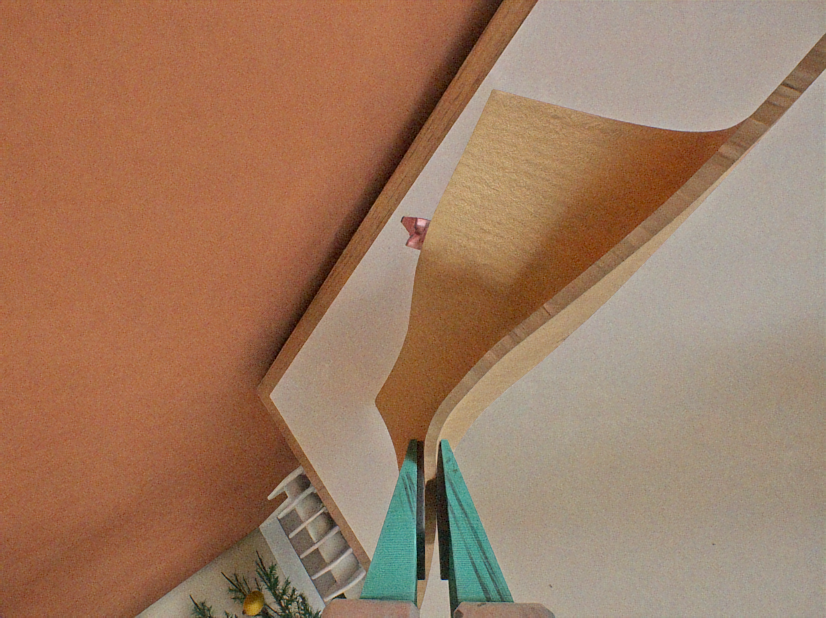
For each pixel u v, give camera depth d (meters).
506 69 0.170
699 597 0.154
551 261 0.137
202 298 0.219
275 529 1.815
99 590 0.635
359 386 0.257
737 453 0.140
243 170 0.169
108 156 0.128
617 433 0.164
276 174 0.183
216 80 0.132
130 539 0.515
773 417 0.132
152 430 0.307
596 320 0.162
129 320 0.195
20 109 0.104
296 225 0.224
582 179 0.128
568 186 0.131
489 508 0.208
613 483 0.168
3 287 0.139
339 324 0.260
